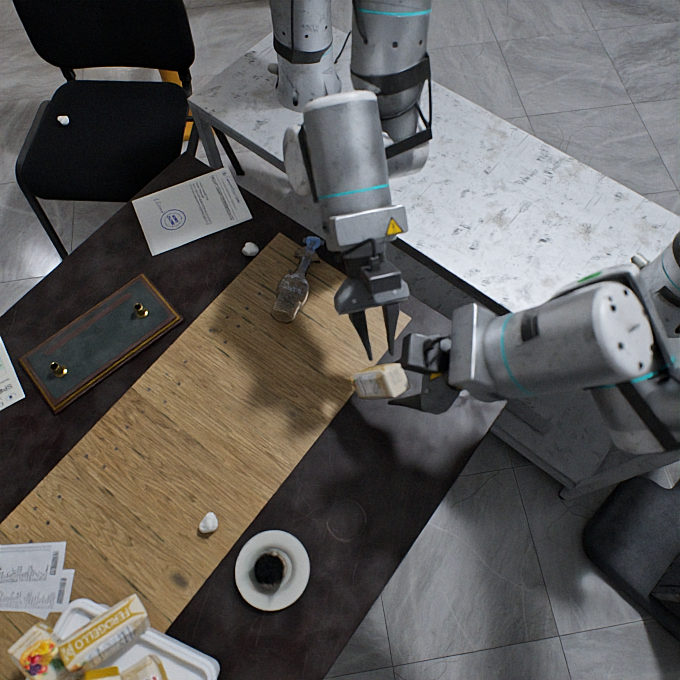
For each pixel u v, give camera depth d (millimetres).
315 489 865
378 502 856
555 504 1569
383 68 709
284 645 776
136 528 842
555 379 556
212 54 2353
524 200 1125
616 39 2364
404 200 1128
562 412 1423
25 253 1944
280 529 841
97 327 967
